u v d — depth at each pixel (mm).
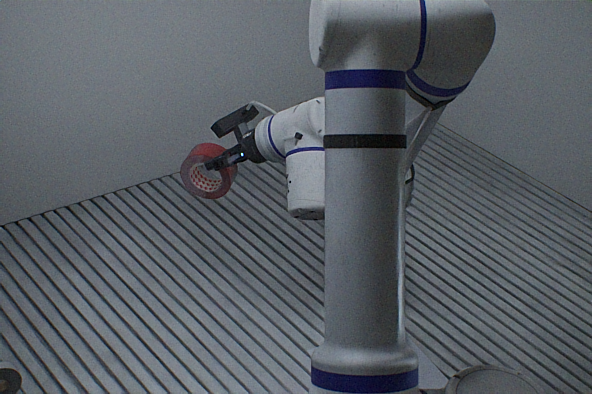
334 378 1360
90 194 2298
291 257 2163
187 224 2243
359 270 1360
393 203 1370
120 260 2112
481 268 2183
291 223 2281
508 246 2268
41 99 2095
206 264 2137
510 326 2014
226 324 1949
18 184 2159
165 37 2223
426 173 2530
